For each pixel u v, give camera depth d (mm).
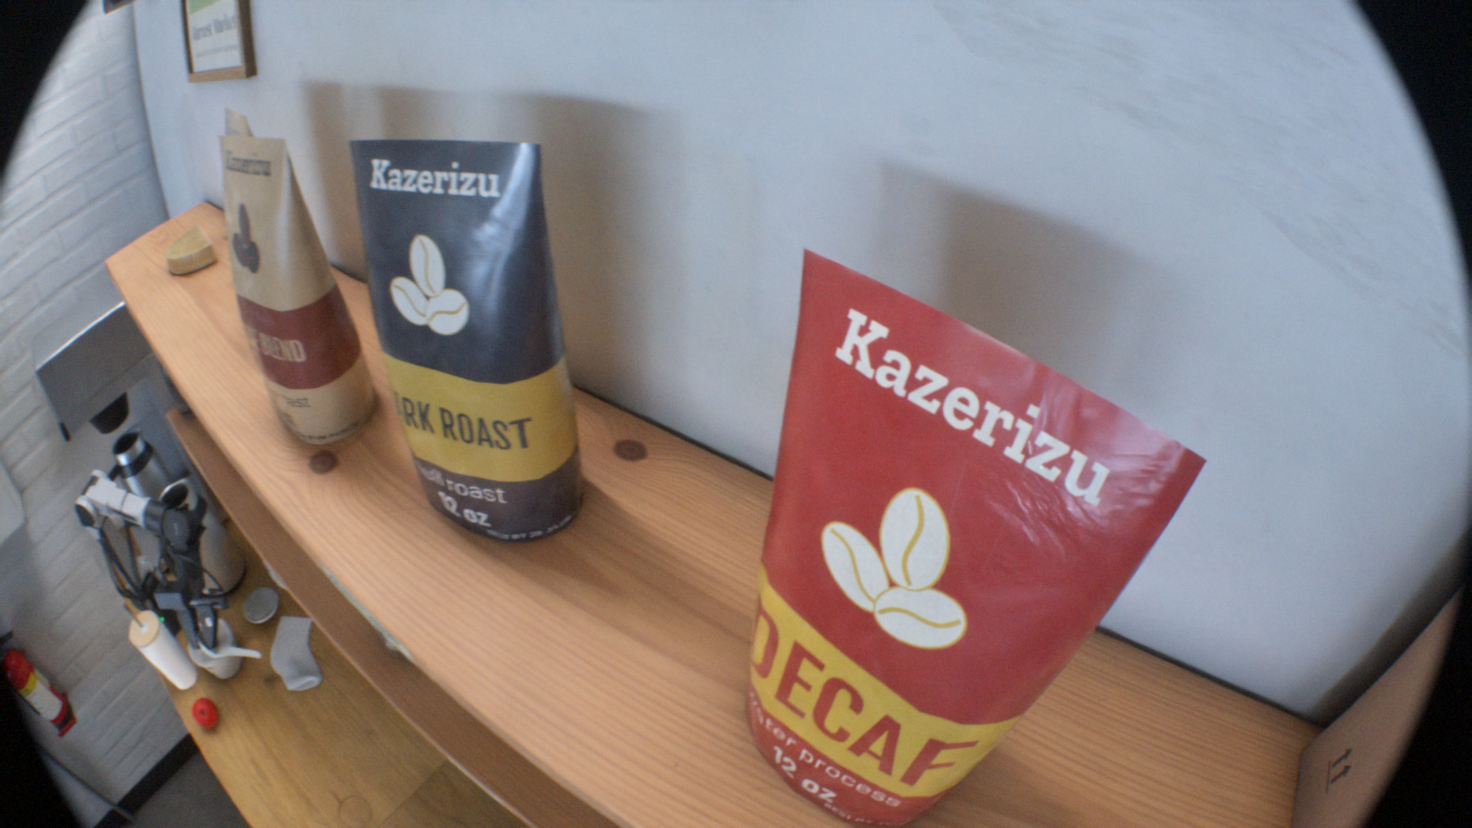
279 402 449
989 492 173
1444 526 182
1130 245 248
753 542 410
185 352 554
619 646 352
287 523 403
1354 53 135
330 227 646
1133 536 150
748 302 388
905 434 186
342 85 500
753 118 320
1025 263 283
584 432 480
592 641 354
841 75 282
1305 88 160
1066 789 281
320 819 879
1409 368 177
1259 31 161
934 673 198
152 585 1044
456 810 944
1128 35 199
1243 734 285
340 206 608
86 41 762
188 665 1013
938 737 209
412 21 409
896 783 238
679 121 345
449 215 296
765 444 442
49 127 777
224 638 1086
